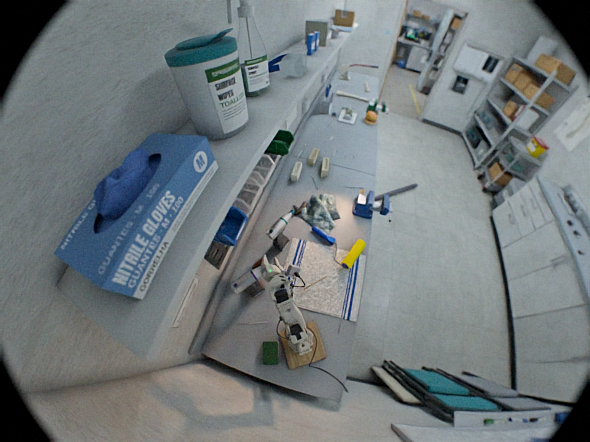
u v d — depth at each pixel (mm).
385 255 1927
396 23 2146
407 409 758
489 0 1367
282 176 1201
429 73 3913
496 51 1843
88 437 145
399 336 1526
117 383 304
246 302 819
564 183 1357
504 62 1901
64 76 142
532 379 987
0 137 98
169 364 526
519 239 1602
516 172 1934
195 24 299
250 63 364
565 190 1332
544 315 1103
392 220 2148
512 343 1374
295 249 949
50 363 177
